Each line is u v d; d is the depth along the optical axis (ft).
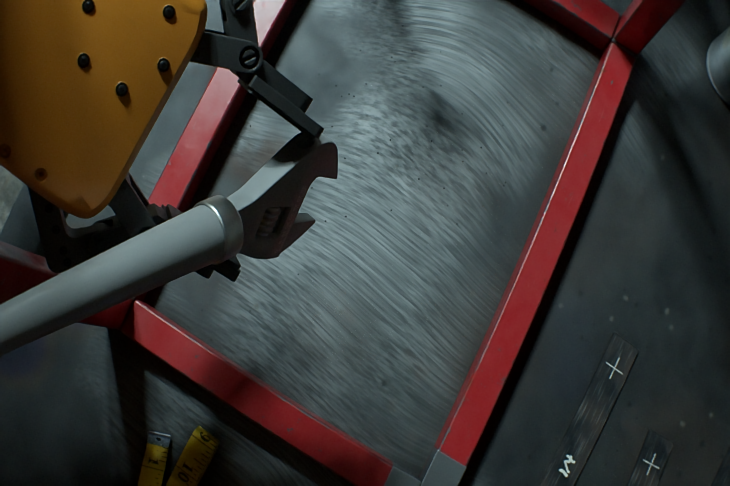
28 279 1.114
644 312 1.779
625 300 1.783
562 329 1.774
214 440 1.684
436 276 1.790
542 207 1.774
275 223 1.096
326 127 1.838
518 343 1.686
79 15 0.827
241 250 1.058
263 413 1.664
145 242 0.889
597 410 1.737
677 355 1.765
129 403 1.746
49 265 0.968
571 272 1.792
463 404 1.668
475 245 1.800
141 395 1.749
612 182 1.823
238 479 1.724
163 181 1.734
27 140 0.854
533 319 1.777
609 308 1.781
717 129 1.845
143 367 1.758
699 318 1.777
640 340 1.770
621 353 1.755
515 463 1.731
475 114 1.844
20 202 3.980
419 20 1.877
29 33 0.806
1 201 4.817
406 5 1.883
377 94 1.850
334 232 1.803
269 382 1.755
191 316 1.775
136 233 0.980
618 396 1.752
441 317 1.777
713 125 1.847
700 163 1.832
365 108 1.845
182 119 1.840
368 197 1.815
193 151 1.744
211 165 1.825
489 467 1.730
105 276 0.833
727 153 1.836
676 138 1.840
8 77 0.814
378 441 1.738
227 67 0.957
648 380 1.757
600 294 1.785
